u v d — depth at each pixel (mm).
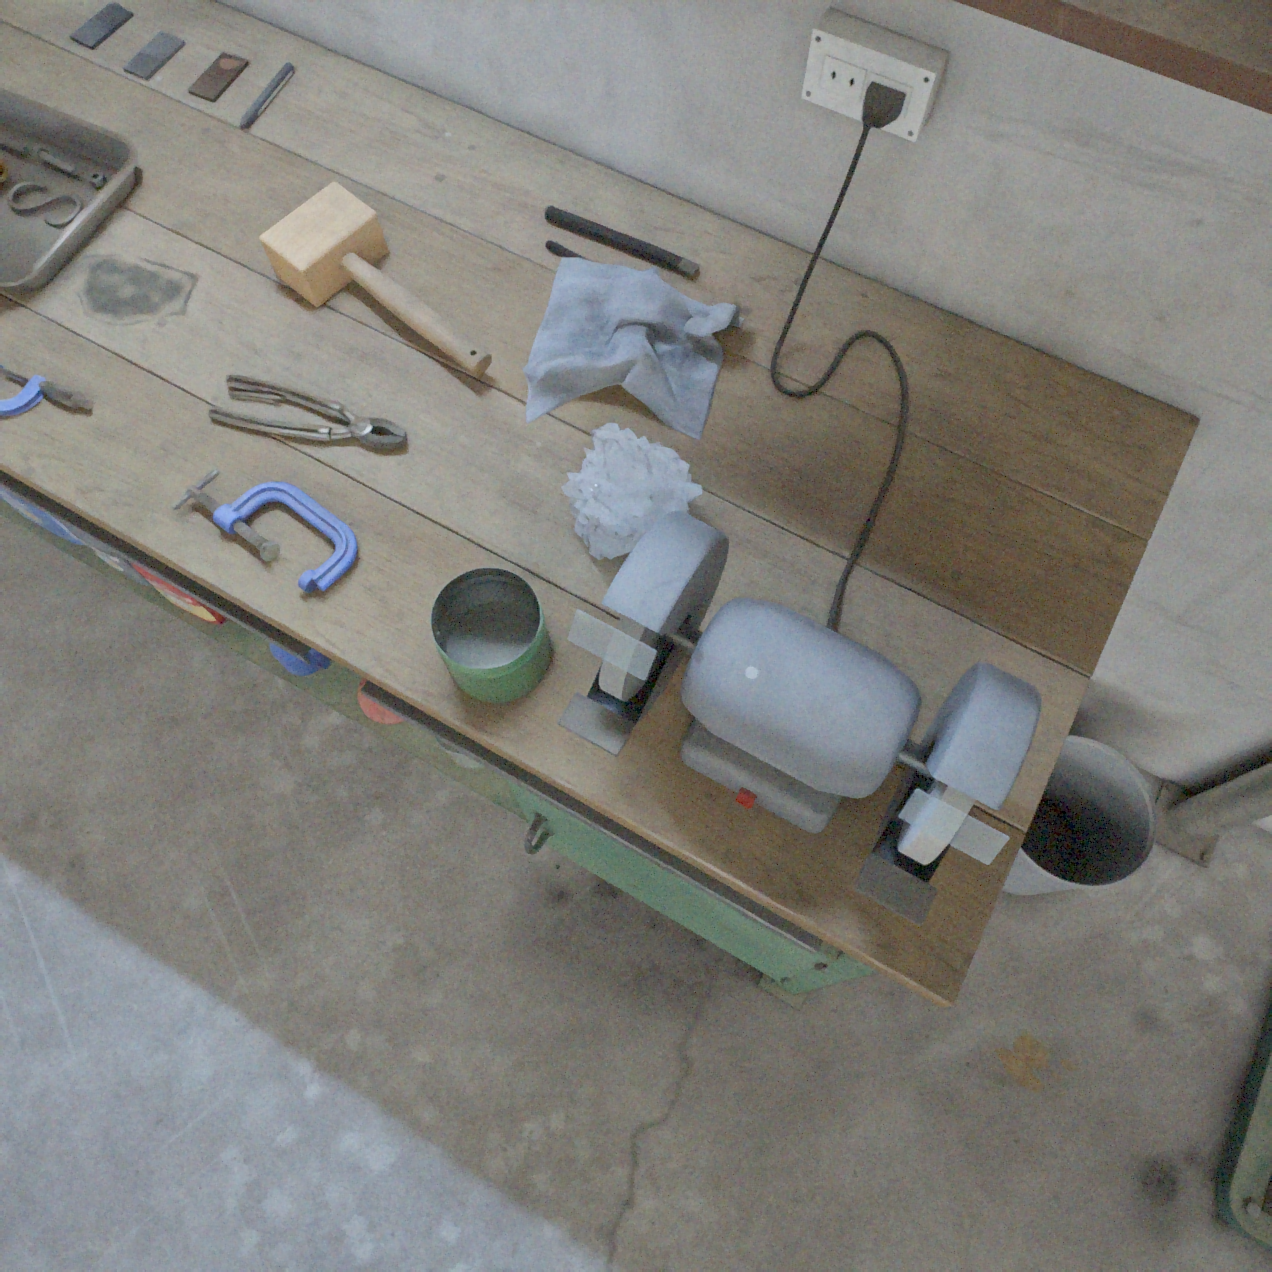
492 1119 1575
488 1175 1544
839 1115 1574
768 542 1011
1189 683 1491
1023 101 880
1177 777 1747
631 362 1041
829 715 750
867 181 1037
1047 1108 1577
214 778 1790
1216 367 1007
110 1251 1508
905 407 1066
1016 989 1645
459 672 885
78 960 1670
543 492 1035
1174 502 1194
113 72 1283
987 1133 1563
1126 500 1028
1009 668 957
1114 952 1667
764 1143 1560
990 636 970
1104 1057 1605
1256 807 1506
